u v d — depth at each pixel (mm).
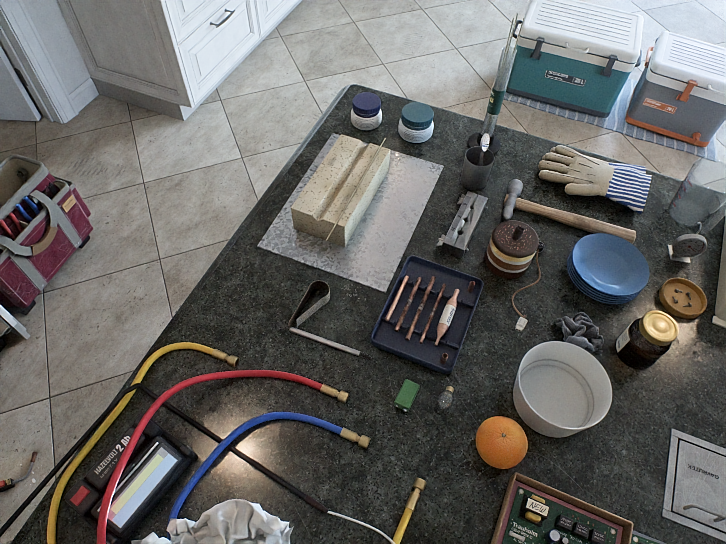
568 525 727
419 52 2974
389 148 1194
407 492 775
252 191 2339
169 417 832
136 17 2189
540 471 795
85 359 1863
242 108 2663
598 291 941
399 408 848
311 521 750
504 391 868
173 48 2241
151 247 2152
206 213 2261
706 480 788
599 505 768
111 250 2139
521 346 916
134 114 2624
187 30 2278
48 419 1735
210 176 2387
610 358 906
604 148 2549
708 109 2392
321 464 796
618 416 846
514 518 746
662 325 833
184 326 925
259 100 2701
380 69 2873
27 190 1804
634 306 967
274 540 701
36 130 2547
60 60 2438
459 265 1012
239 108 2662
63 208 1889
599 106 2611
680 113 2468
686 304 968
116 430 818
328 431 825
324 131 1223
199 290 977
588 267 976
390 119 1252
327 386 852
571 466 800
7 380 1809
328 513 756
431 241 1044
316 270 999
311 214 990
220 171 2406
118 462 720
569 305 966
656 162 2502
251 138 2536
